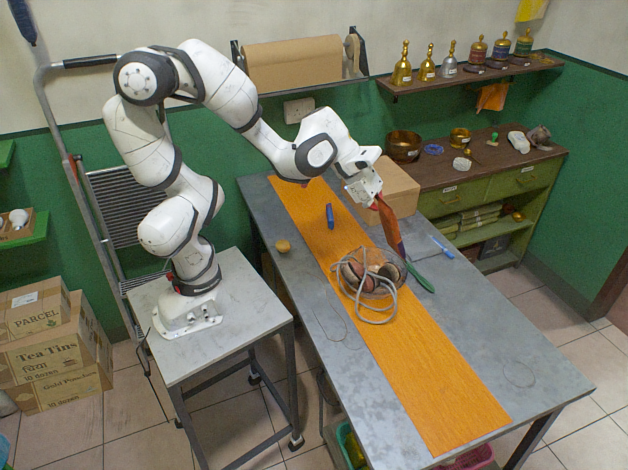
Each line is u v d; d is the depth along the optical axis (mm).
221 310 1179
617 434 1733
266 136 1037
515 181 1992
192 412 1837
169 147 938
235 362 2029
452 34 1802
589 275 2115
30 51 1291
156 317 1186
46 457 1700
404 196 1504
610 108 1821
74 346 1687
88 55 1353
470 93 2029
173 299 1131
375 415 982
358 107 1842
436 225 2052
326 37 1501
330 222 1498
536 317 2211
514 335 1151
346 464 1448
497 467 1433
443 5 1708
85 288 1869
